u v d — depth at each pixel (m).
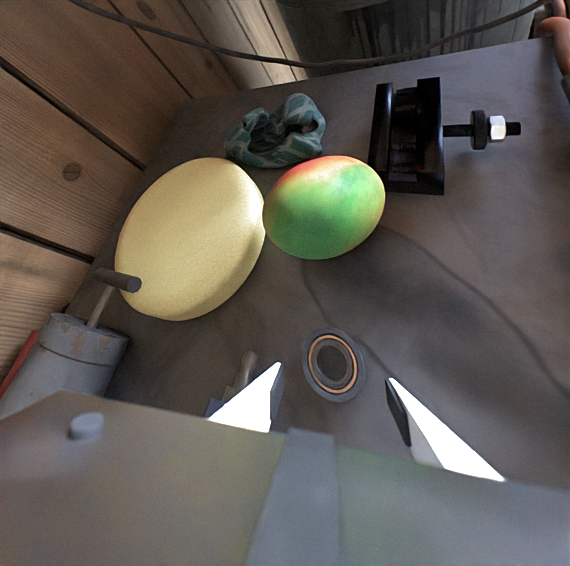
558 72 0.210
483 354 0.141
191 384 0.192
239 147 0.273
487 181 0.187
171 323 0.226
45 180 0.306
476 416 0.131
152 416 0.059
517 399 0.129
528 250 0.158
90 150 0.349
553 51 0.222
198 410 0.181
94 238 0.347
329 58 0.486
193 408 0.183
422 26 0.382
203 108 0.403
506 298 0.150
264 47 0.769
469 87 0.236
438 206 0.191
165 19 0.467
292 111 0.268
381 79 0.285
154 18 0.447
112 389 0.214
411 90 0.226
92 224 0.346
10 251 0.275
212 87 0.564
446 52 0.410
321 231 0.143
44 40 0.310
